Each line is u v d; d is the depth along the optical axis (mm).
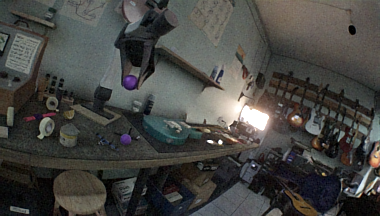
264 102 2542
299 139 2204
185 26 1064
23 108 276
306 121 2028
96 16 592
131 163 427
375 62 752
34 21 319
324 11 961
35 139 229
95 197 499
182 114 1445
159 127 749
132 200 568
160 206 1019
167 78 1150
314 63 2149
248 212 1459
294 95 2413
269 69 2842
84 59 652
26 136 208
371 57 781
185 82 1311
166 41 1005
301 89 2314
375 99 1109
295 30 1699
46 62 482
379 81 871
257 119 2473
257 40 2106
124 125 683
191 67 1040
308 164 1664
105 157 369
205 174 1280
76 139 331
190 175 1364
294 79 2434
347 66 1433
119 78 864
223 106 2003
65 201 366
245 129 2211
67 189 431
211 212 1303
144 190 1032
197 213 1224
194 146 842
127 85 327
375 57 698
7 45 183
